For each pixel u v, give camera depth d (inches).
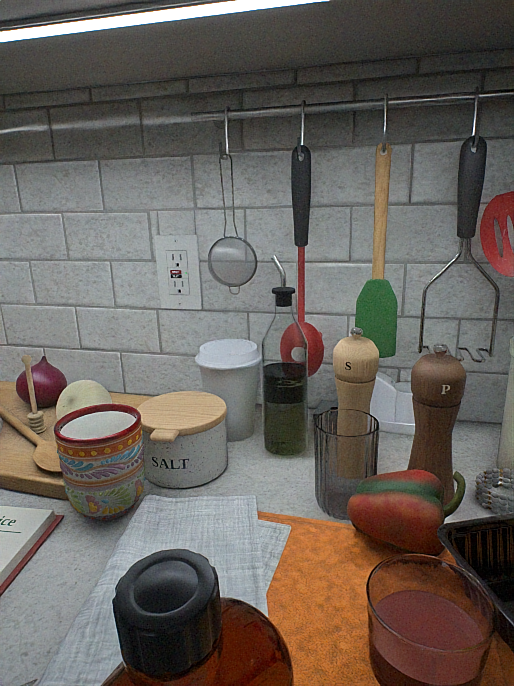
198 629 5.42
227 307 29.58
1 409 27.80
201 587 5.71
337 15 17.83
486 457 24.24
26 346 34.36
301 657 13.92
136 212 29.38
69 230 30.79
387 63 23.79
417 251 25.94
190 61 23.34
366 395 21.81
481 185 21.87
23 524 19.43
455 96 22.08
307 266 27.64
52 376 29.08
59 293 32.31
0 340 34.70
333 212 26.43
